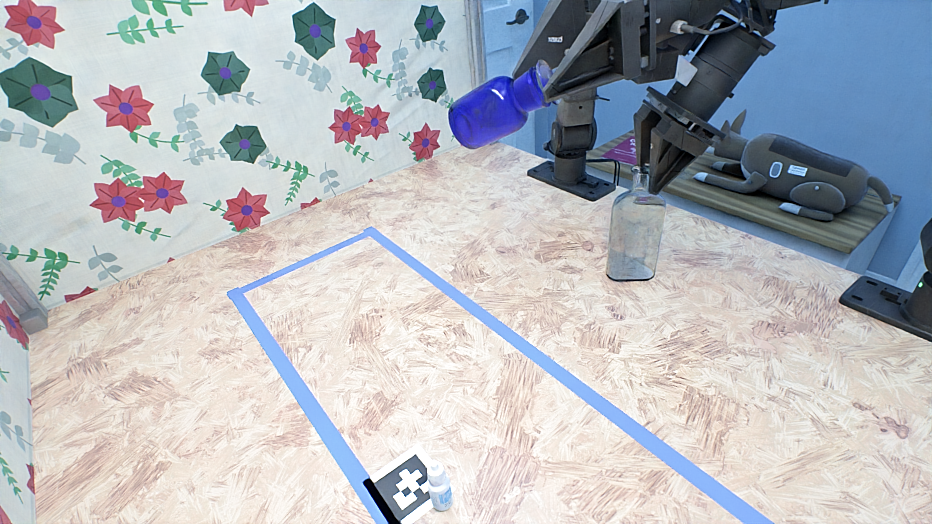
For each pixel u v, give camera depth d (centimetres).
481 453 54.1
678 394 57.9
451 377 63.3
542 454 53.3
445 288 78.4
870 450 50.1
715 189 179.0
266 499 52.1
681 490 48.7
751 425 53.7
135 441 59.9
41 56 70.3
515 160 115.1
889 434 51.3
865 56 156.5
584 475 50.9
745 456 50.9
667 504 47.7
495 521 48.0
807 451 50.7
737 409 55.5
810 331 63.8
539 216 93.6
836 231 151.4
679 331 66.0
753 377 58.8
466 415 58.3
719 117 201.0
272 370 67.4
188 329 76.3
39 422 63.9
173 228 91.0
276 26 87.4
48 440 61.3
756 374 59.1
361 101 103.3
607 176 208.4
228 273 88.0
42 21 68.8
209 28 81.3
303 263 88.2
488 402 59.6
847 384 56.8
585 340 66.3
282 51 89.7
